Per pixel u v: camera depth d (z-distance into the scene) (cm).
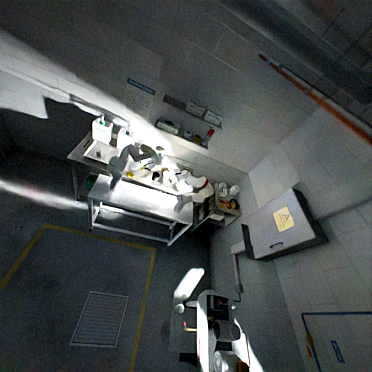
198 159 231.4
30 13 131.2
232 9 95.8
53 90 175.3
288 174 175.9
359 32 111.1
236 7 94.2
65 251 192.6
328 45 131.5
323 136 152.9
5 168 220.7
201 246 271.6
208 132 186.2
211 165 238.0
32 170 233.8
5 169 220.0
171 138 208.8
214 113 163.5
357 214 111.9
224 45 136.5
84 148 184.5
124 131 195.1
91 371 147.3
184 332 192.3
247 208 220.3
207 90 163.4
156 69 153.3
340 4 94.2
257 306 159.5
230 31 129.9
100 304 176.9
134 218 253.1
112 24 132.2
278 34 100.9
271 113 175.4
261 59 141.6
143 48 142.3
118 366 155.6
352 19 101.2
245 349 156.6
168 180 208.3
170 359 173.3
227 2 93.3
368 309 93.7
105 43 141.7
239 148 212.1
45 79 167.6
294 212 140.0
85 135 215.8
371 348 88.4
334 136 143.4
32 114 198.7
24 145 237.4
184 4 120.9
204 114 170.0
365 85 118.2
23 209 200.8
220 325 146.6
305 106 167.4
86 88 171.1
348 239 112.0
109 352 158.7
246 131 193.4
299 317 123.9
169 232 263.1
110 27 133.7
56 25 135.4
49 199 219.8
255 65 145.1
